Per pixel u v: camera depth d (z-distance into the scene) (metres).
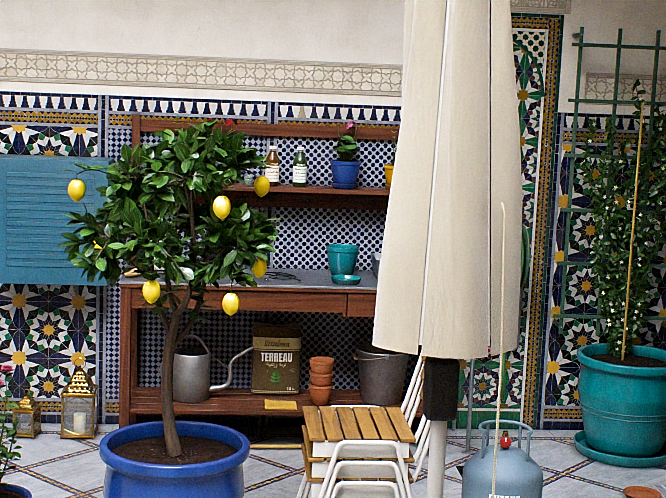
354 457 3.987
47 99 5.699
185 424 4.358
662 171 5.836
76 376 5.711
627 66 5.926
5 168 5.500
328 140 5.849
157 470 3.855
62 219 5.560
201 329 5.941
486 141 2.329
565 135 5.950
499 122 2.338
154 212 3.803
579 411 6.185
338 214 5.911
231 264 3.838
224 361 5.977
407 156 2.359
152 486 3.891
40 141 5.727
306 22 5.753
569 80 5.911
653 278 6.108
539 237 6.020
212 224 3.770
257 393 5.832
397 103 5.853
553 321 6.081
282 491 5.100
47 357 5.894
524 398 6.148
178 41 5.713
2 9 5.618
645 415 5.573
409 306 2.357
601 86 5.927
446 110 2.308
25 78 5.674
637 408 5.559
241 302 5.465
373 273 5.826
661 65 5.940
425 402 2.486
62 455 5.460
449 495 5.133
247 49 5.748
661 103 5.819
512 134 2.350
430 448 2.515
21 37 5.646
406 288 2.359
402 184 2.366
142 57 5.707
